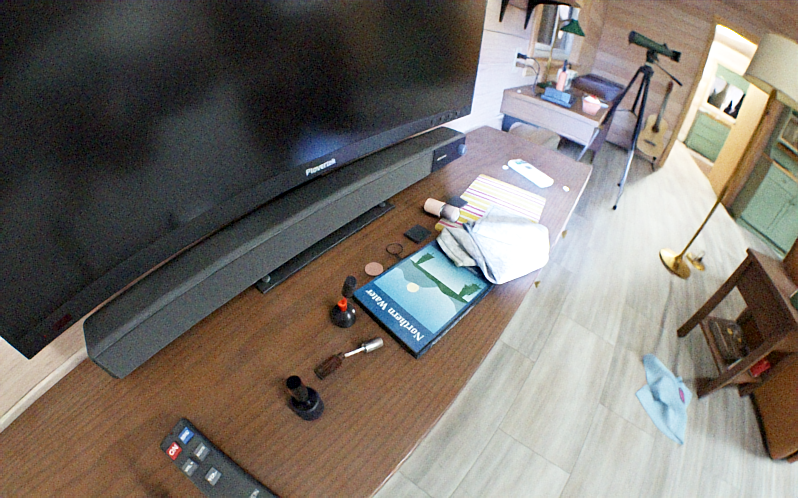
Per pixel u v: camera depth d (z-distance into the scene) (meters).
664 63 2.104
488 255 0.482
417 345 0.375
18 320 0.152
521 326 1.127
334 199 0.441
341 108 0.397
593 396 0.897
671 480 0.613
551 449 0.774
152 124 0.214
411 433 0.305
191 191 0.286
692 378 0.894
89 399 0.268
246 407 0.311
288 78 0.307
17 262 0.142
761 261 0.628
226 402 0.311
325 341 0.387
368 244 0.530
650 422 0.791
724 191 1.030
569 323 1.137
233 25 0.220
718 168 2.587
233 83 0.260
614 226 1.689
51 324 0.189
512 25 0.869
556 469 0.724
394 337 0.392
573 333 1.100
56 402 0.246
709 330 0.896
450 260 0.490
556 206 0.661
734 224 2.008
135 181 0.227
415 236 0.540
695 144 3.903
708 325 0.916
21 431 0.189
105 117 0.172
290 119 0.343
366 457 0.283
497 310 0.436
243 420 0.299
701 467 0.611
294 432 0.297
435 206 0.576
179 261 0.327
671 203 2.076
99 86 0.154
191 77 0.221
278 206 0.416
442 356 0.379
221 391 0.321
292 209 0.411
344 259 0.500
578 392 0.913
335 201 0.440
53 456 0.191
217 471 0.234
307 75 0.324
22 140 0.114
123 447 0.239
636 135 1.552
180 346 0.358
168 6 0.161
